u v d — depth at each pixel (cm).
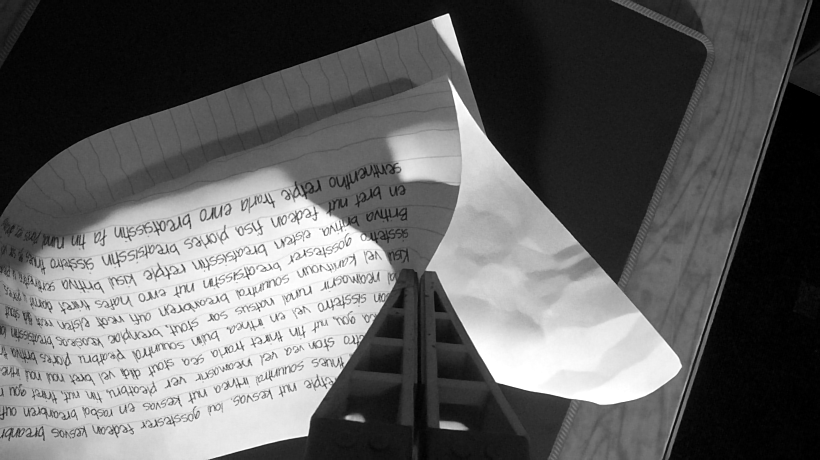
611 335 25.4
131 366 24.8
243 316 24.4
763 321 122.0
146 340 24.2
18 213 25.8
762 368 120.7
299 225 22.5
